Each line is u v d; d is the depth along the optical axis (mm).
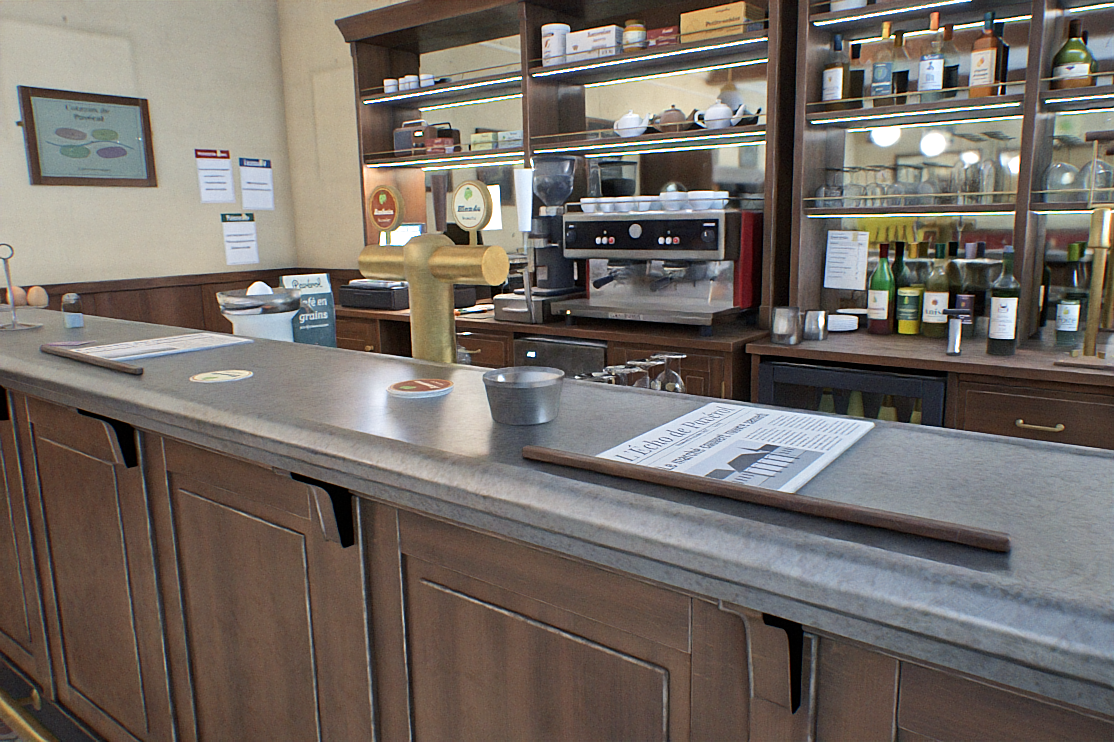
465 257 1335
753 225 2937
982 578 512
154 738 1683
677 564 625
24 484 1910
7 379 1517
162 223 4365
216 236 4616
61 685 1989
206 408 1054
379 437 876
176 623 1531
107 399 1212
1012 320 2308
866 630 560
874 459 786
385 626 1120
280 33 4806
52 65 3875
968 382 2264
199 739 1564
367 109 4149
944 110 2489
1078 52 2304
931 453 802
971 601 500
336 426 927
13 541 2051
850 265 2930
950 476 731
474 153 3689
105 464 1625
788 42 2827
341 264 4793
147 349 1543
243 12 4619
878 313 2760
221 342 1616
